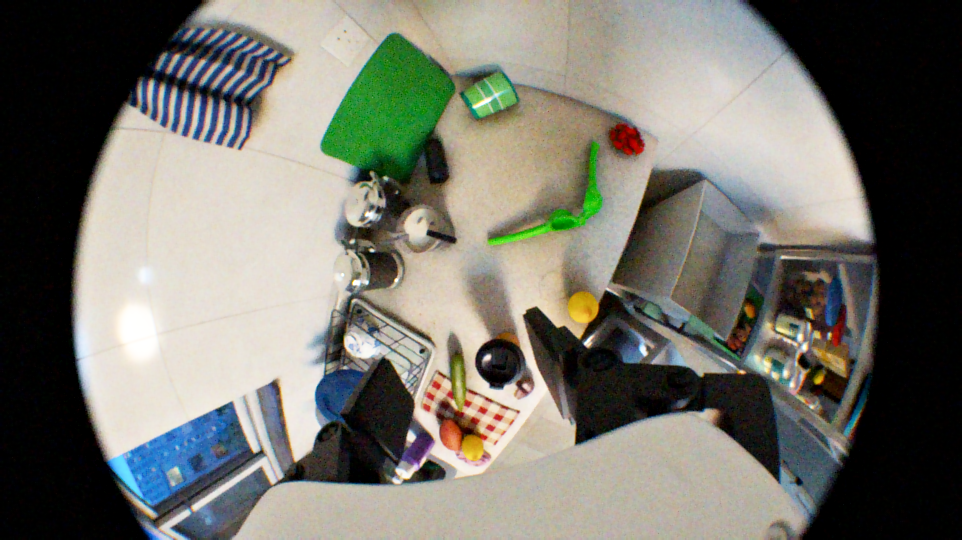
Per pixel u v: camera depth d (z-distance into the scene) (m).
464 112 0.434
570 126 0.381
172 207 0.093
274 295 0.354
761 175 0.154
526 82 0.373
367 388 0.075
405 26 0.230
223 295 0.233
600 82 0.270
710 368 0.990
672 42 0.087
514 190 0.441
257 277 0.299
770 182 0.142
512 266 0.467
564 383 0.060
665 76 0.160
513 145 0.423
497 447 0.547
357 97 0.282
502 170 0.439
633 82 0.221
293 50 0.119
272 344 0.382
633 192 0.372
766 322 0.262
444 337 0.533
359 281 0.393
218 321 0.232
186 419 0.147
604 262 0.415
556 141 0.397
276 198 0.273
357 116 0.309
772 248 0.258
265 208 0.261
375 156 0.393
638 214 0.695
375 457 0.061
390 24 0.204
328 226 0.425
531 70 0.323
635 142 0.322
